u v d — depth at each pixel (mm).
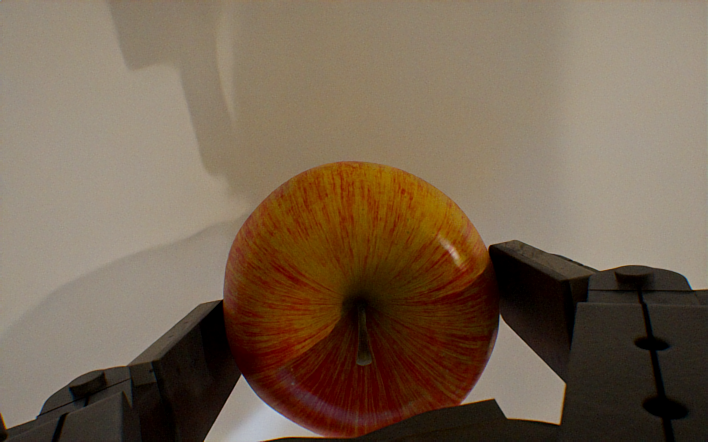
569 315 66
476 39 147
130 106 140
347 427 81
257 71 143
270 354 79
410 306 83
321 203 80
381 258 80
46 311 140
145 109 140
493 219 150
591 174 152
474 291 80
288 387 80
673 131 153
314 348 82
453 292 79
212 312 94
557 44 149
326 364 82
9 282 139
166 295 143
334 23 144
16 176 138
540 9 149
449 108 147
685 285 52
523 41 149
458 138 148
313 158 145
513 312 92
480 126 148
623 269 58
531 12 148
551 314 71
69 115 139
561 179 151
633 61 152
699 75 153
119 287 142
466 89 148
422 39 146
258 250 80
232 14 141
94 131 140
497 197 150
